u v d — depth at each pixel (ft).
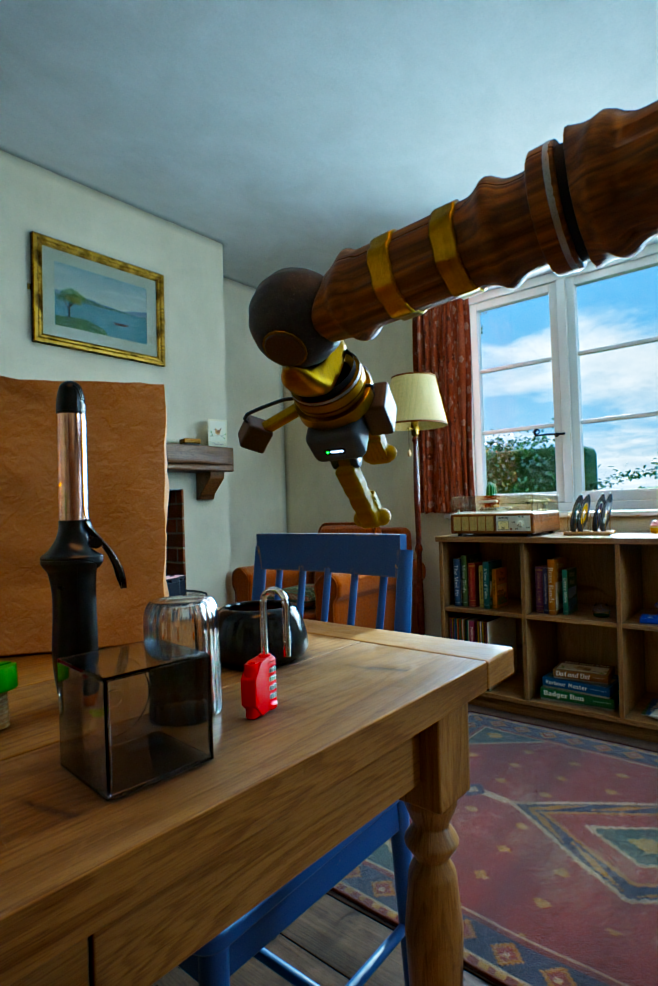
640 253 8.619
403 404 8.851
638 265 8.688
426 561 10.426
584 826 5.085
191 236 9.597
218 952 2.002
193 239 9.627
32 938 0.831
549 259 0.974
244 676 1.548
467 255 1.036
